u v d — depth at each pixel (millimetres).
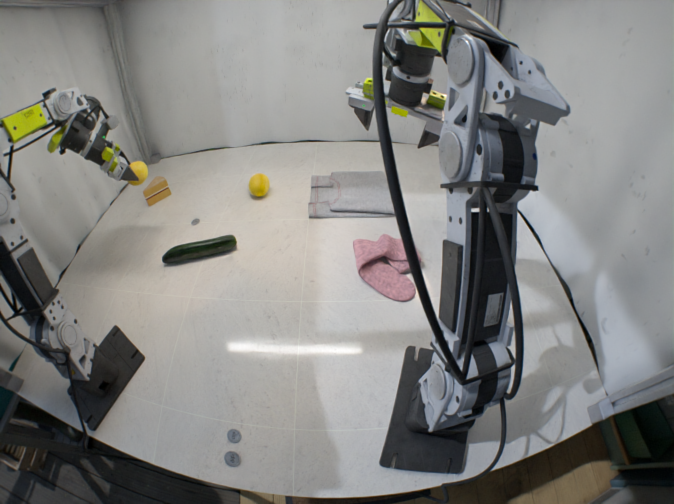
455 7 188
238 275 540
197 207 711
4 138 147
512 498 615
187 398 350
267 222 657
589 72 313
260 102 886
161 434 295
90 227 652
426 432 306
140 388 346
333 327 461
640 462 430
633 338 261
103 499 527
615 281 329
